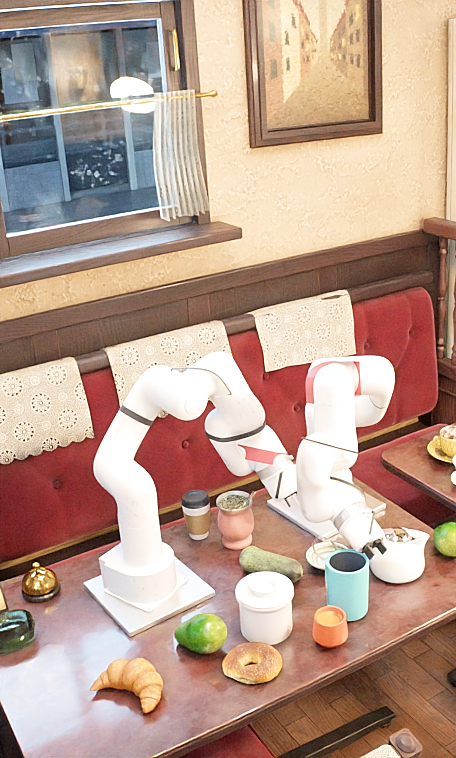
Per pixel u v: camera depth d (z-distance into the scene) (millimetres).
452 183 2648
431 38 2467
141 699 1349
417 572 1620
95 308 2163
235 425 1619
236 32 2132
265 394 2397
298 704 2159
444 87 2555
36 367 2087
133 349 2187
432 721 2061
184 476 2313
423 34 2446
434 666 2251
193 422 2293
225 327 2314
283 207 2388
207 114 2168
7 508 2072
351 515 1511
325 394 1510
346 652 1453
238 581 1673
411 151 2568
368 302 2566
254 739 1574
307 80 2275
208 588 1636
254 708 1342
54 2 1868
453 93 2532
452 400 2779
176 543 1816
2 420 2020
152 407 1625
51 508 2131
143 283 2234
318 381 1520
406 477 2039
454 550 1649
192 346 2259
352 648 1462
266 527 1853
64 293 2125
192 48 2084
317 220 2466
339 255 2527
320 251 2488
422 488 1993
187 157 2108
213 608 1597
